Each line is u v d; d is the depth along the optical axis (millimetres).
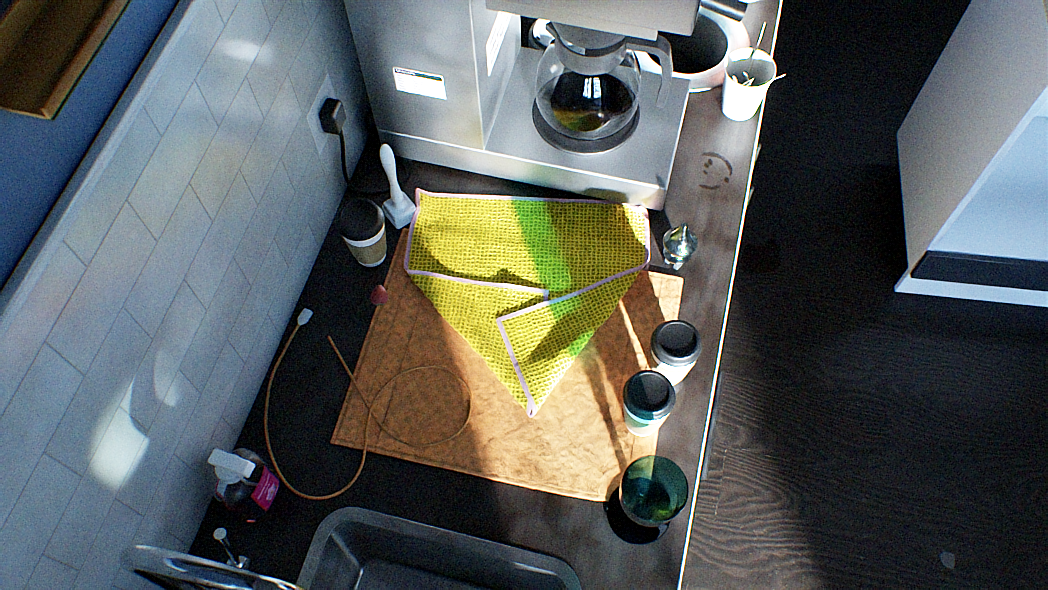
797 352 2240
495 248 1323
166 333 953
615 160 1315
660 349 1130
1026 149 2267
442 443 1184
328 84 1227
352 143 1366
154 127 849
